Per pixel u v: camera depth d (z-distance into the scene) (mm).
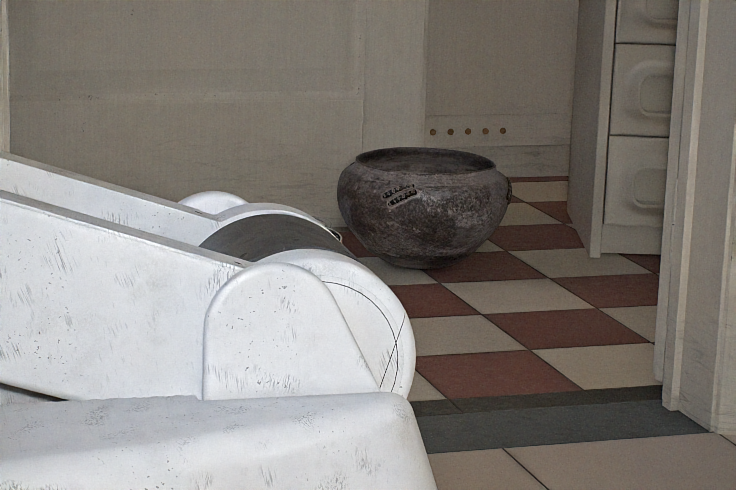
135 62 3296
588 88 3426
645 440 2376
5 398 1477
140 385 1285
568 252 3382
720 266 2370
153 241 1269
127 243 1259
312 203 3453
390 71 3439
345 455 1251
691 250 2445
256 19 3344
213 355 1265
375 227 3121
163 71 3315
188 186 3373
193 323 1284
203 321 1286
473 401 2508
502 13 3928
